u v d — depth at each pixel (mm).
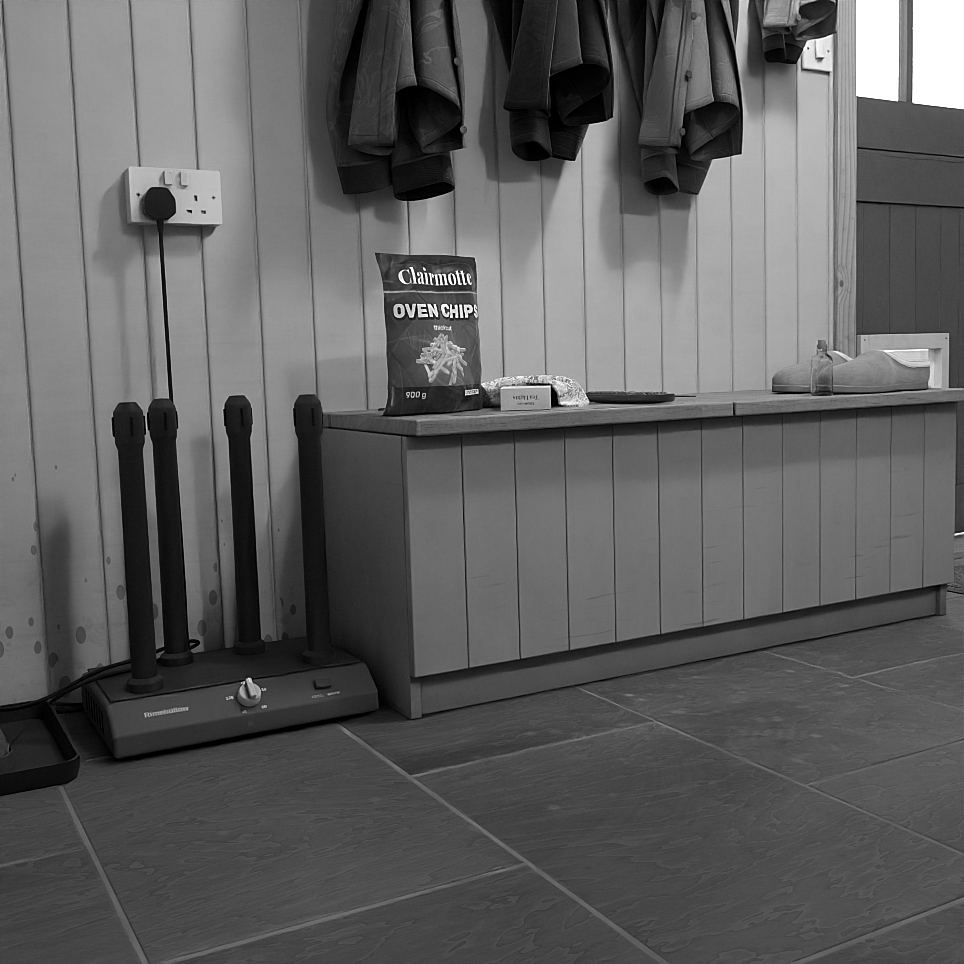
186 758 1578
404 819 1343
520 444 1749
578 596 1823
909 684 1820
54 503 1786
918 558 2205
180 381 1866
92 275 1787
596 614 1843
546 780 1456
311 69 1933
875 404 2071
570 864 1212
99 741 1660
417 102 1912
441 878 1186
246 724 1638
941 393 2154
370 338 2023
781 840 1254
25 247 1737
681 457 1903
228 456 1915
